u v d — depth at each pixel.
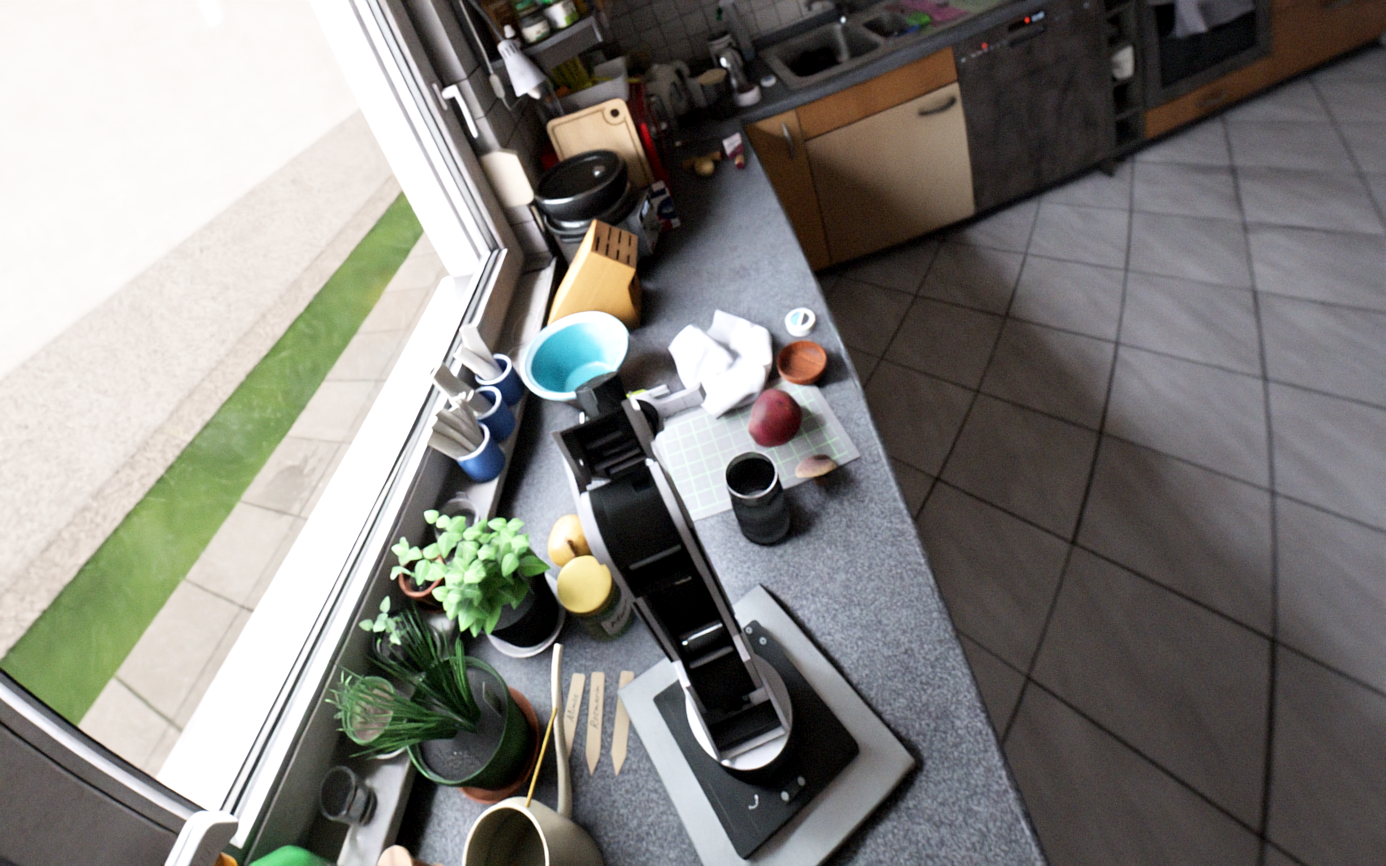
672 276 1.013
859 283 1.515
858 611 0.305
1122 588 0.410
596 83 1.619
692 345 0.763
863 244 1.516
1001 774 0.148
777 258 0.894
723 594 0.246
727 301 0.860
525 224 1.245
